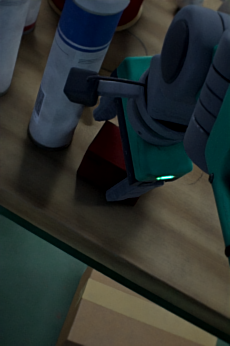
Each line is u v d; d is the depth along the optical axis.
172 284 0.653
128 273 0.669
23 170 0.678
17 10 0.605
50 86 0.618
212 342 1.240
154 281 0.657
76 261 1.479
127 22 0.846
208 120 0.350
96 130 0.736
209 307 0.651
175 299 0.667
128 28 0.849
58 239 0.704
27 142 0.700
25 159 0.687
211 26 0.393
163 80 0.434
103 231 0.665
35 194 0.666
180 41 0.405
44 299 1.404
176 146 0.536
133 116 0.515
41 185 0.674
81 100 0.488
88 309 1.208
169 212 0.702
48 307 1.396
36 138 0.692
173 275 0.659
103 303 1.223
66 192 0.678
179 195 0.719
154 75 0.468
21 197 0.659
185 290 0.654
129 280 0.701
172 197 0.714
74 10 0.530
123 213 0.684
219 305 0.655
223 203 0.303
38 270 1.439
